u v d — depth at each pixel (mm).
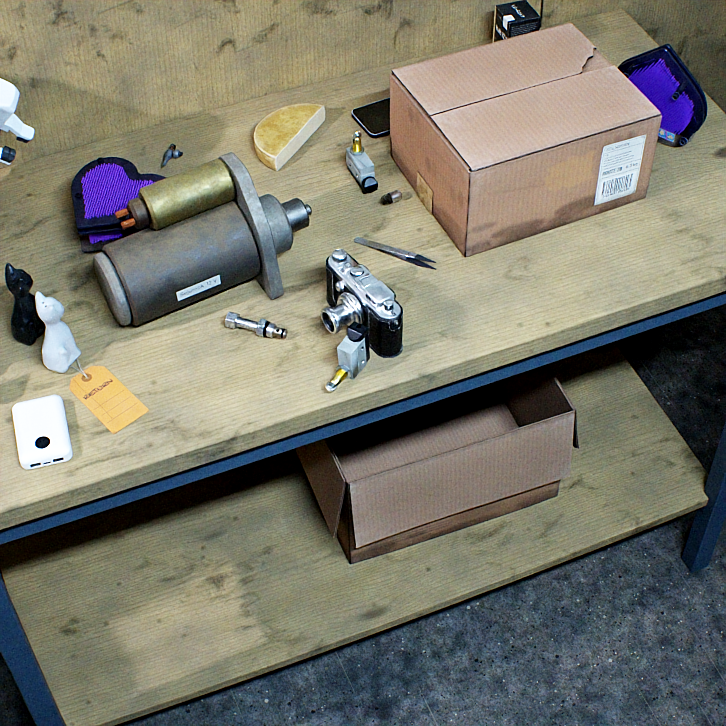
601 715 2272
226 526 2289
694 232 1811
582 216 1823
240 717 2283
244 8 1901
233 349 1677
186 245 1649
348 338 1614
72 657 2116
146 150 1944
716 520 2340
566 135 1707
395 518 2139
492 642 2377
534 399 2299
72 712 2049
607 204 1828
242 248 1671
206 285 1672
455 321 1703
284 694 2313
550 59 1819
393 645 2376
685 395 2757
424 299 1730
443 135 1716
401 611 2171
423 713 2284
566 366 2522
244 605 2182
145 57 1894
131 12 1829
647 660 2342
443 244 1799
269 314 1716
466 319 1705
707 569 2469
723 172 1897
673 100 1883
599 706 2284
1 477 1546
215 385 1637
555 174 1738
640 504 2305
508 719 2272
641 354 2836
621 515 2290
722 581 2450
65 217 1849
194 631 2149
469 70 1803
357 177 1871
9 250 1806
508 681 2322
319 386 1634
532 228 1795
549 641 2375
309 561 2239
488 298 1730
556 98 1758
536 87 1773
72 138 1945
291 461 2381
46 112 1892
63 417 1583
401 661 2354
